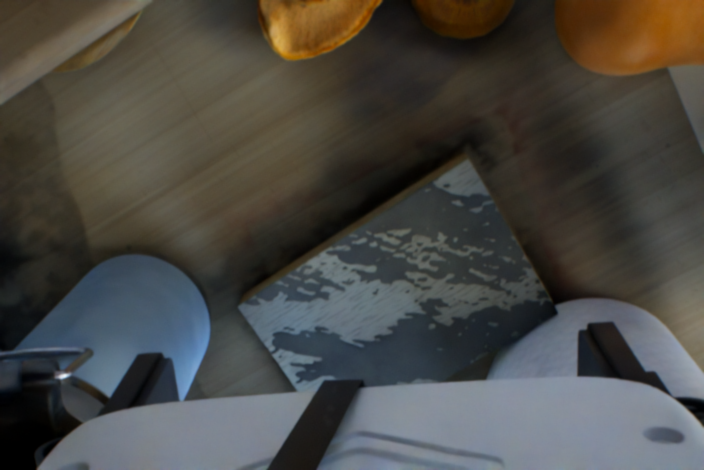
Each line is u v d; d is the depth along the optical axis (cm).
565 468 12.8
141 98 53.9
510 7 49.7
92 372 40.5
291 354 57.7
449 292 55.8
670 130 53.8
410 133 54.3
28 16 16.3
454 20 49.1
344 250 54.9
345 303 56.3
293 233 56.9
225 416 15.2
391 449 13.6
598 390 15.0
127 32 51.6
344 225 56.6
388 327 56.8
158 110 54.1
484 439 13.7
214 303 58.8
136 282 51.2
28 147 55.2
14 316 59.5
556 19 48.2
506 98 53.3
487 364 60.0
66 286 58.6
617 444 13.4
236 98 53.7
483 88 53.1
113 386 40.8
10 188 56.2
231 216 56.6
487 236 54.4
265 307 56.5
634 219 55.9
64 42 16.6
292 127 54.3
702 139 53.9
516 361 55.6
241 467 13.5
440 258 55.0
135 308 48.1
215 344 60.0
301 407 15.2
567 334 53.7
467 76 52.9
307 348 57.5
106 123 54.5
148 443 14.6
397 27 51.9
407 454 13.4
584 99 53.2
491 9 48.8
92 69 53.3
